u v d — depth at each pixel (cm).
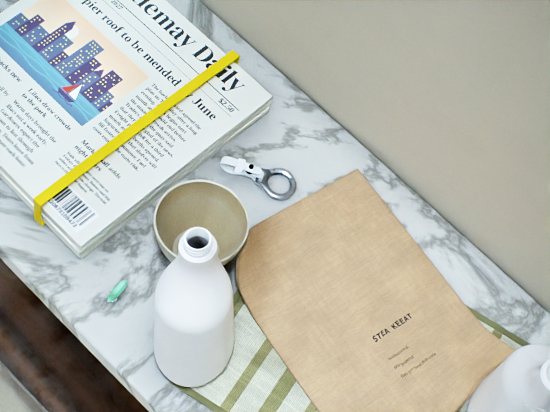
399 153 137.5
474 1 112.3
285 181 137.1
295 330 128.1
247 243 128.3
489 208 131.2
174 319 113.3
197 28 145.3
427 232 136.6
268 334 127.4
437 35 119.4
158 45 138.9
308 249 132.8
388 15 123.1
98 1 140.7
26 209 130.9
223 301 114.1
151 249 130.8
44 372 184.3
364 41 129.0
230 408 123.4
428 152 133.1
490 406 118.5
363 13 126.0
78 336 126.9
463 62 119.1
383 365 127.6
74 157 130.5
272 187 136.5
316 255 132.6
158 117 134.4
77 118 132.8
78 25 138.7
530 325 133.0
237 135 138.7
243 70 138.9
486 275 135.1
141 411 183.6
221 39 145.1
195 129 134.3
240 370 125.5
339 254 133.0
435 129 129.5
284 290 130.0
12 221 130.0
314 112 142.0
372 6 124.1
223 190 127.9
